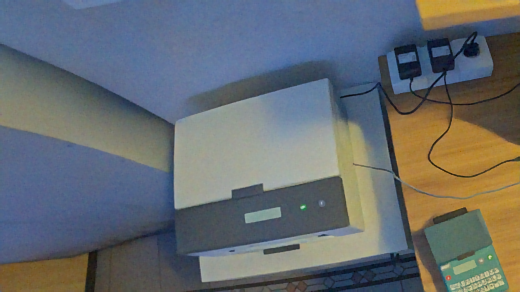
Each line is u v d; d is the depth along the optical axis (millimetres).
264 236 647
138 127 718
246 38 630
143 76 619
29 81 502
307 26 655
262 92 838
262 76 772
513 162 753
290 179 681
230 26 581
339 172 689
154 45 551
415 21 731
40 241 917
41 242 927
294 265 799
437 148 760
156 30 519
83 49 507
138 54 557
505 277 656
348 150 819
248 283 1353
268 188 677
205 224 650
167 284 1331
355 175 845
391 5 663
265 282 1360
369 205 843
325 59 783
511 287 680
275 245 736
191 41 579
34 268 1131
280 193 672
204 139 703
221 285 1344
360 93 920
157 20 500
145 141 733
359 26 701
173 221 1174
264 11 577
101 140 598
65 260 1223
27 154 528
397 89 771
